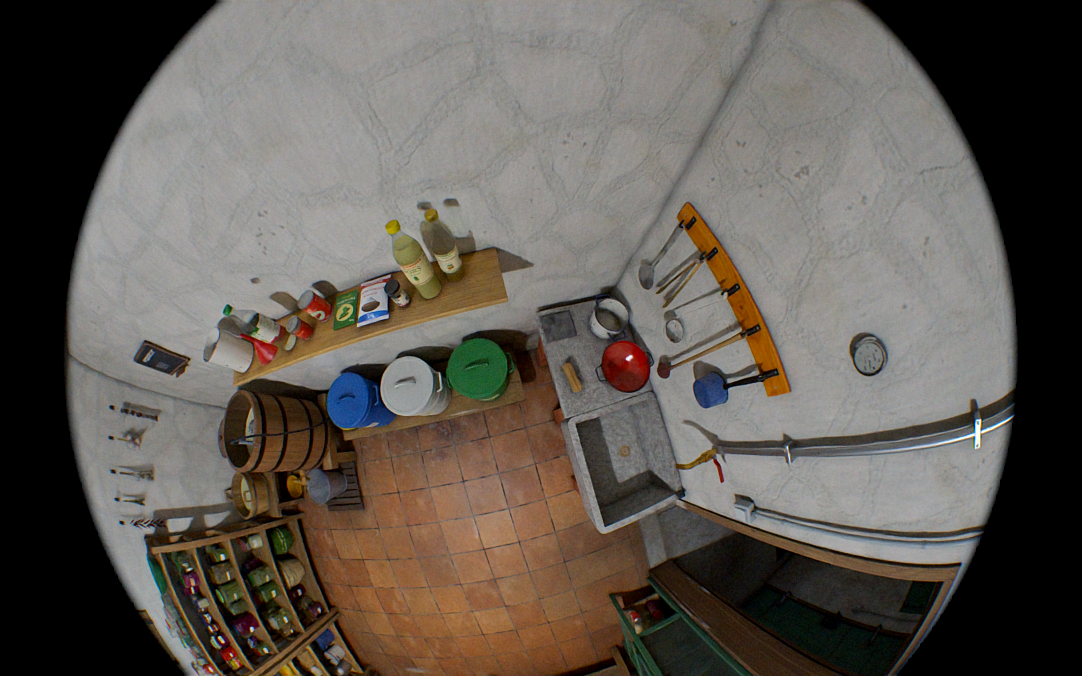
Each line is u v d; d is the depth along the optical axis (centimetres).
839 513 22.9
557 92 31.0
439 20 13.0
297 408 107.8
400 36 13.3
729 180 42.4
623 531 154.2
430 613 117.7
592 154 47.7
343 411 106.0
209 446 69.9
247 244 30.4
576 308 120.9
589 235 79.3
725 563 141.5
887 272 13.2
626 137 43.1
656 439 108.9
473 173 45.8
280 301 53.7
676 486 95.5
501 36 18.5
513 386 158.8
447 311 64.4
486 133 37.0
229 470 82.8
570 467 169.1
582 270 102.3
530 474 165.6
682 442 93.2
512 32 18.0
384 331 61.8
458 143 37.4
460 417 174.9
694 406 82.6
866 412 20.6
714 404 63.3
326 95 16.5
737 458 61.4
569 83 29.2
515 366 163.3
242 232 27.1
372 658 83.8
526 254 81.8
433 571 132.7
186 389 50.3
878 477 15.0
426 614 116.8
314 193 32.4
